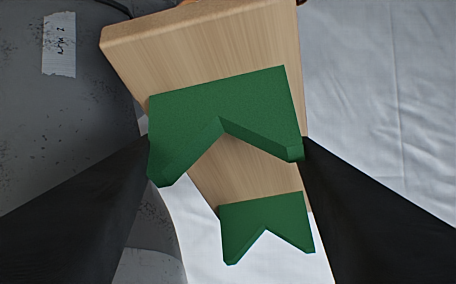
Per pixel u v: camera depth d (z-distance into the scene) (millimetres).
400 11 547
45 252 80
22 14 210
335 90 518
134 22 142
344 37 530
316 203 124
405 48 539
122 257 171
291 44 146
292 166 227
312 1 532
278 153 142
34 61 197
